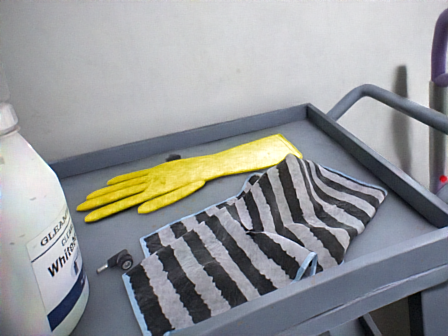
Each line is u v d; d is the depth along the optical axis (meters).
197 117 0.704
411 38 0.829
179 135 0.653
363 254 0.375
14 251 0.289
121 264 0.388
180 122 0.696
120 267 0.391
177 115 0.691
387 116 0.859
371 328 0.643
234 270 0.364
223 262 0.372
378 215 0.429
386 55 0.818
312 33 0.744
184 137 0.657
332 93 0.794
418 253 0.341
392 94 0.609
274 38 0.719
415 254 0.340
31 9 0.581
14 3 0.573
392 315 1.013
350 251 0.380
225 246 0.389
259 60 0.719
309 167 0.496
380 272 0.330
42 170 0.318
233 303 0.331
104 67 0.631
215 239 0.407
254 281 0.352
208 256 0.382
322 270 0.355
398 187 0.456
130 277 0.370
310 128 0.686
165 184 0.521
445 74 0.720
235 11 0.681
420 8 0.818
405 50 0.832
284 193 0.441
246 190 0.490
